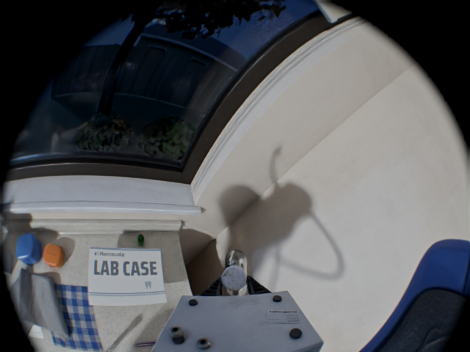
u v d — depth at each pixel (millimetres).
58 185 116
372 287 198
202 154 336
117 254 234
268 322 59
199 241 660
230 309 72
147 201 298
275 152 302
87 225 217
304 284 343
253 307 73
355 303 224
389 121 126
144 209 284
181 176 377
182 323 57
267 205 450
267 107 185
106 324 166
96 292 158
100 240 259
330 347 241
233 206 475
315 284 318
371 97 134
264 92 186
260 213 473
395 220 167
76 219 190
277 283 414
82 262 193
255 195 458
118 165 237
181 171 367
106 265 203
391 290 156
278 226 418
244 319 63
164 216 377
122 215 287
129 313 228
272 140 264
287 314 63
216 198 398
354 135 219
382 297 171
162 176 344
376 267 198
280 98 169
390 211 176
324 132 264
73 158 137
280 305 73
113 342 150
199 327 55
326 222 305
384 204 188
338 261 276
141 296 228
